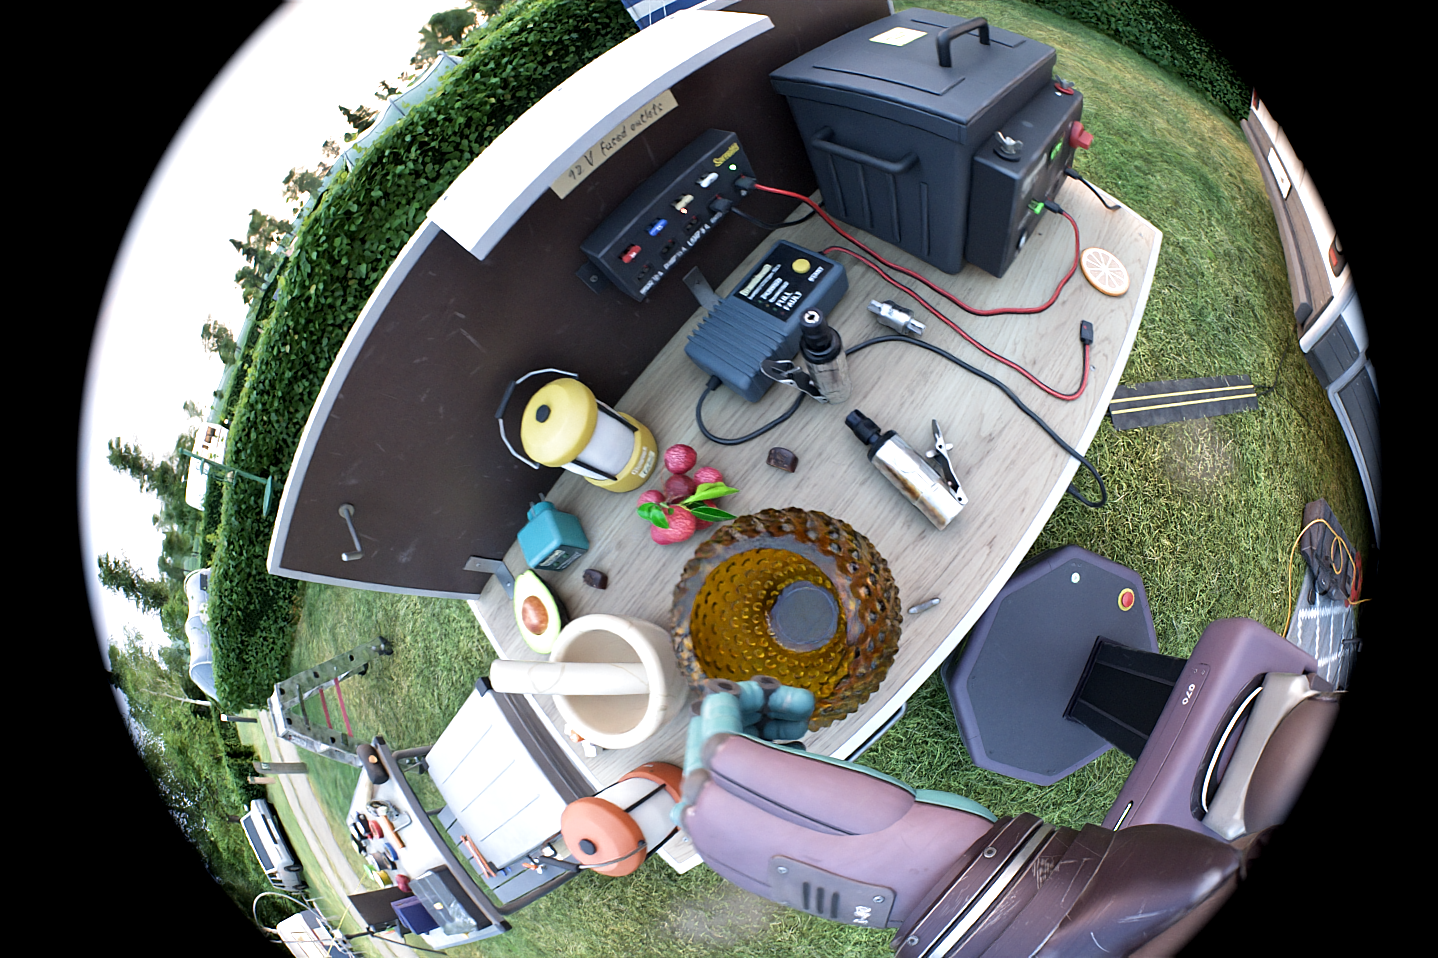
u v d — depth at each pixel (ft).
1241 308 2.283
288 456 5.864
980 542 1.226
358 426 0.973
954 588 1.223
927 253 1.409
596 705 1.292
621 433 1.451
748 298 1.510
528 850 1.752
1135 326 1.123
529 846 1.752
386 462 1.120
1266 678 0.323
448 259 0.916
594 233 1.188
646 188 1.169
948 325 1.414
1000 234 1.079
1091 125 3.495
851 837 0.285
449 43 70.312
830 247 1.553
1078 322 1.229
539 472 1.710
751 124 1.266
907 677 1.204
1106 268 1.183
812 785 0.328
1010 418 1.271
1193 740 0.447
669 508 1.327
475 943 3.647
